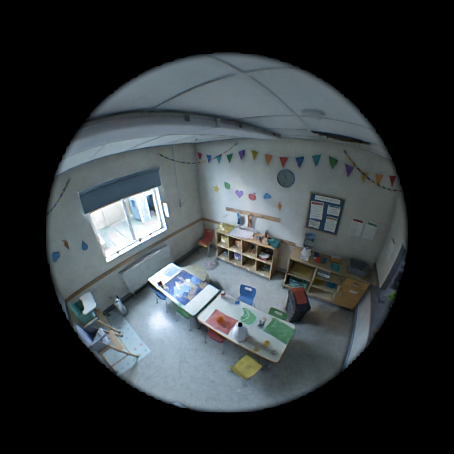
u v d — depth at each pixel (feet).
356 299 6.626
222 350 6.330
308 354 5.534
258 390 4.347
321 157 6.464
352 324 6.242
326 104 1.289
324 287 7.996
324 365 4.715
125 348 5.823
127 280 8.448
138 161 7.641
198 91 1.265
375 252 6.333
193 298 7.363
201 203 12.797
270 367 5.334
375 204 5.578
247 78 0.953
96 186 5.839
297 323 7.250
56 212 4.411
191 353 6.157
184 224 11.996
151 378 4.633
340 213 6.996
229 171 9.981
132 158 7.278
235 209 10.984
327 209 7.357
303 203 8.098
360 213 6.308
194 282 8.321
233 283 10.293
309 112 1.732
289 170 7.716
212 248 13.997
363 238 6.622
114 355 5.220
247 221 10.899
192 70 0.762
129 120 1.414
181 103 1.606
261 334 5.543
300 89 1.054
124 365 4.874
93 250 6.656
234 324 6.052
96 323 6.733
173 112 1.978
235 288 9.900
